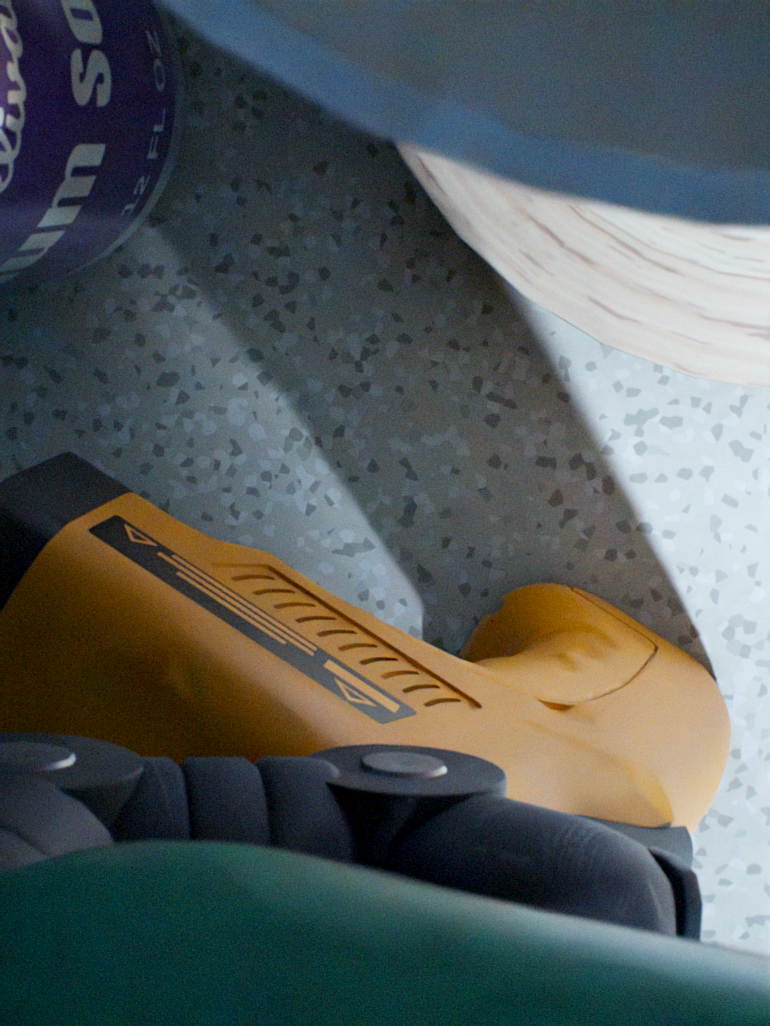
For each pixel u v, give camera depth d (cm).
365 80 7.5
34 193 30.6
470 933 11.2
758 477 37.3
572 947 11.0
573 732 28.6
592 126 7.4
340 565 39.0
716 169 7.3
